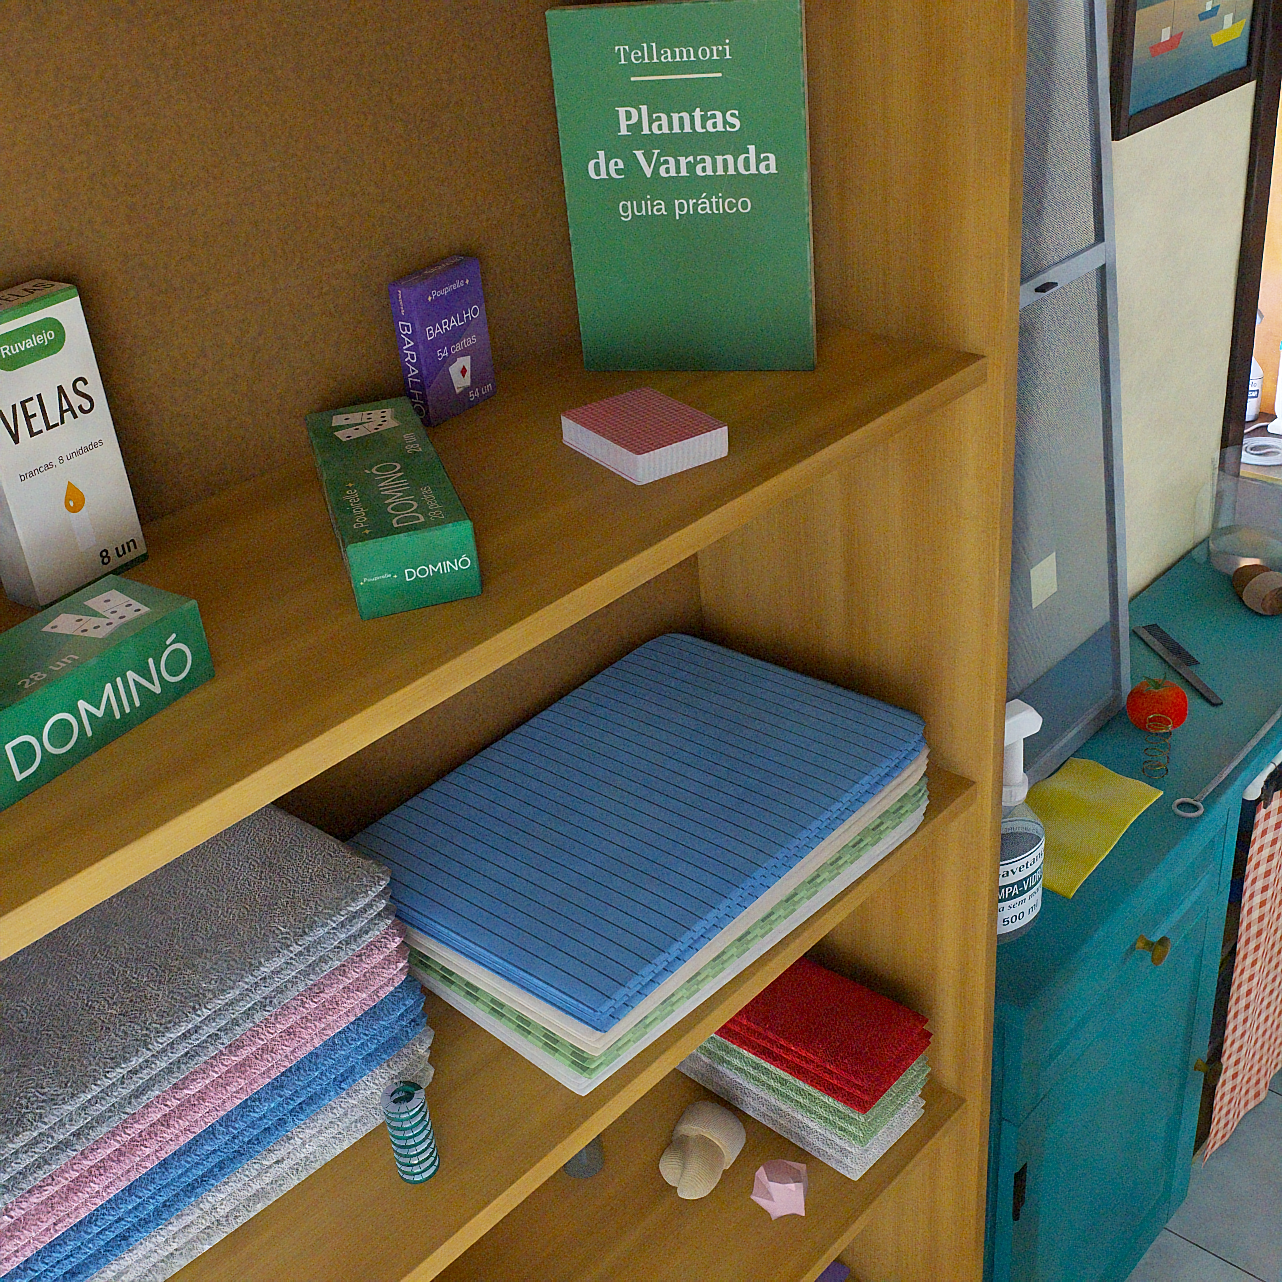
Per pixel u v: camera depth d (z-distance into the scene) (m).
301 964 0.842
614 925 0.939
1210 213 1.867
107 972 0.820
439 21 0.943
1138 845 1.567
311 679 0.722
